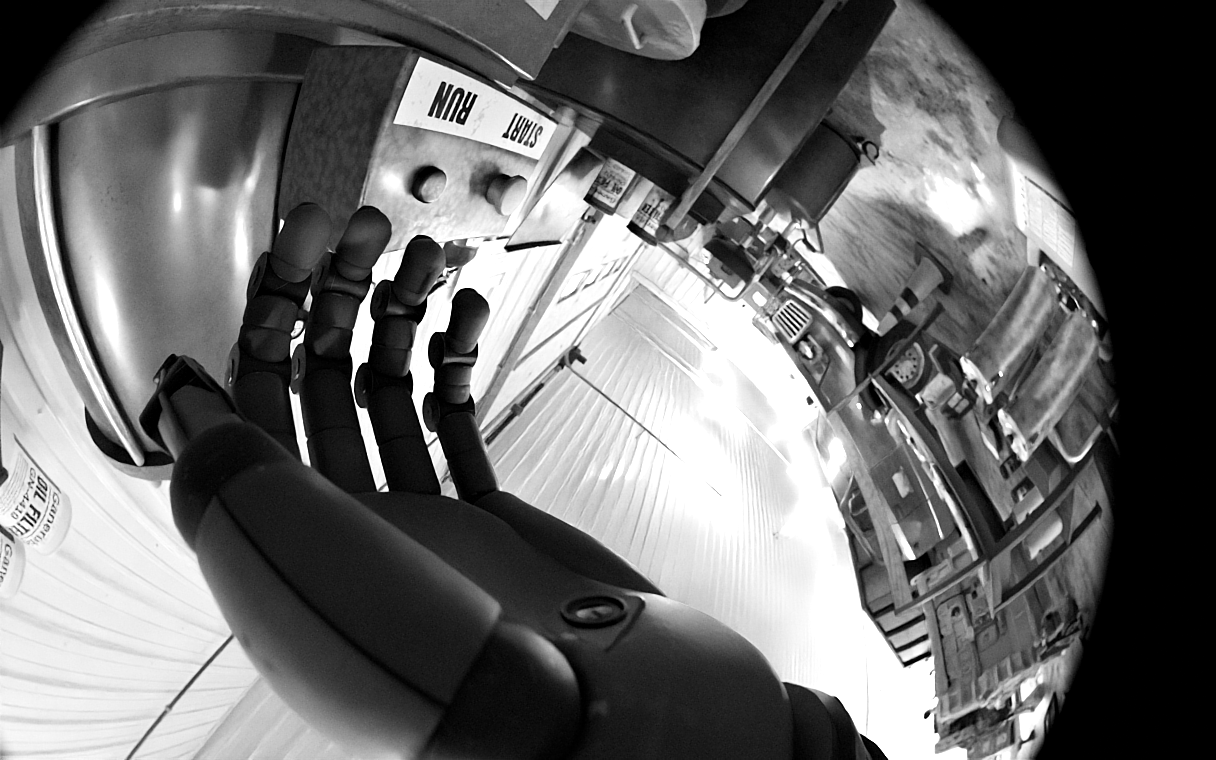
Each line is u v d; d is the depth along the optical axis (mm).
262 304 66
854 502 2488
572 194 1063
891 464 2266
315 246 66
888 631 2934
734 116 401
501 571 66
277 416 68
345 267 80
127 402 165
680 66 375
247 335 66
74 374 120
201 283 164
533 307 2606
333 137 109
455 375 106
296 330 679
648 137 524
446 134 130
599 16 236
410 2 62
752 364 7418
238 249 180
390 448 94
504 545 75
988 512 461
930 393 1214
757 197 492
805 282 2817
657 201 812
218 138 98
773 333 3371
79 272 74
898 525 2431
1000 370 222
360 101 93
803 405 7151
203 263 155
